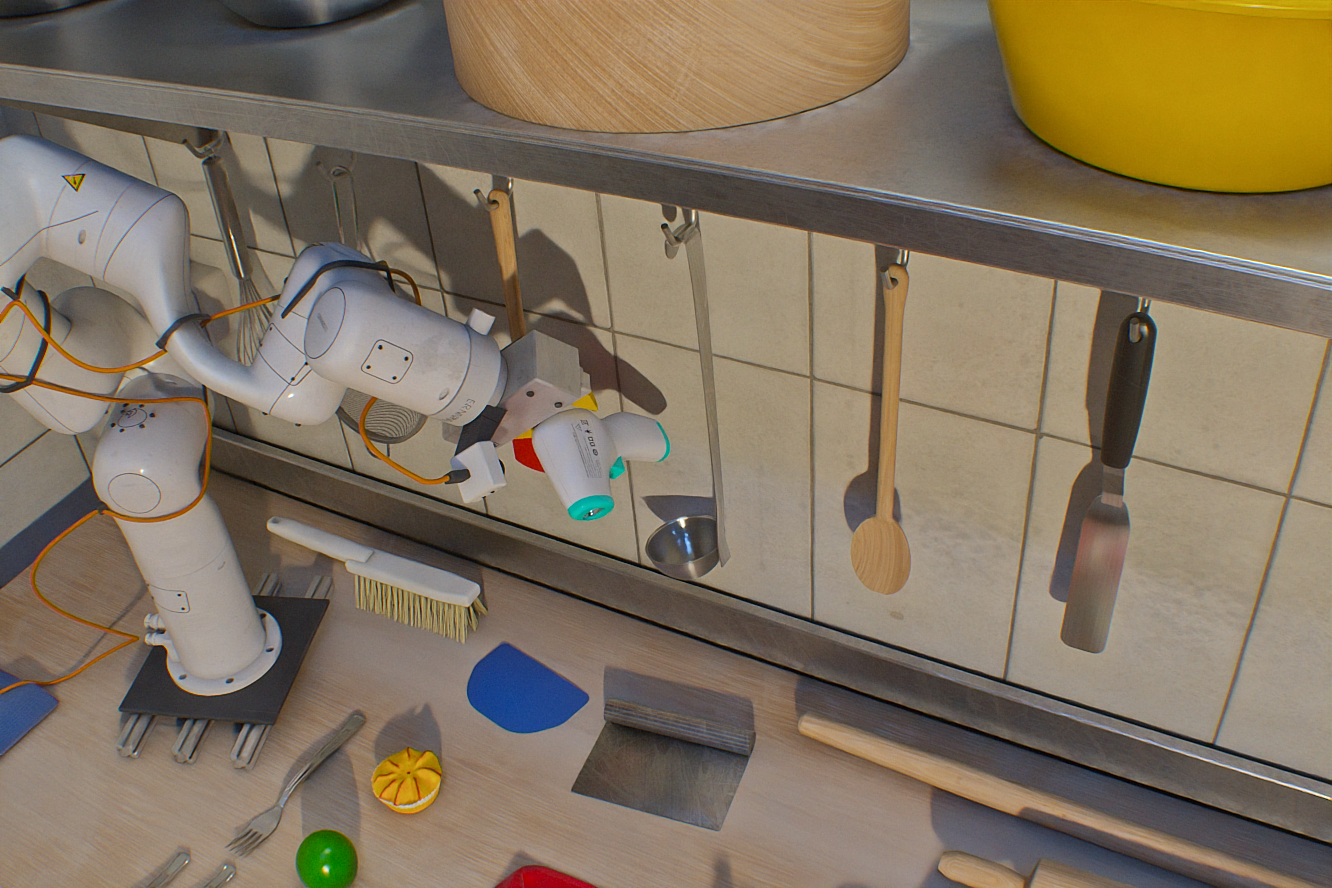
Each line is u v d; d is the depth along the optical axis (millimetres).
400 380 914
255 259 1403
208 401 1248
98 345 1126
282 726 1297
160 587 1231
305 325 945
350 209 1277
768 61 653
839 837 1140
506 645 1364
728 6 630
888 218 605
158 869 1162
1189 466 966
